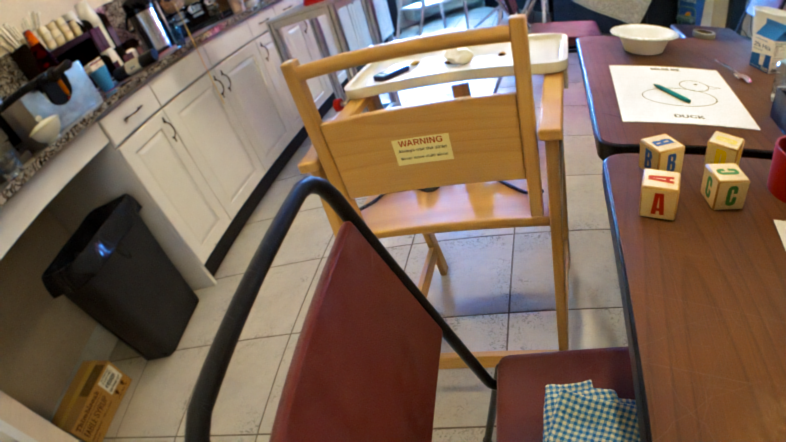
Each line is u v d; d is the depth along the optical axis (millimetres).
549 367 702
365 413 410
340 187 692
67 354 1219
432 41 485
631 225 442
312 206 1808
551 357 711
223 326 265
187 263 1454
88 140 826
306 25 1872
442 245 1563
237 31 1373
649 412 331
